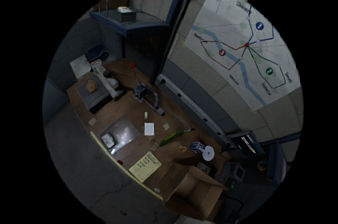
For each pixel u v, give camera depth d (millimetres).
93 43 935
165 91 892
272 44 194
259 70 301
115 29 277
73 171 794
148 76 901
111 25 270
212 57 420
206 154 775
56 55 534
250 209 637
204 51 424
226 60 384
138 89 675
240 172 646
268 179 368
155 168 601
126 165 543
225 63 397
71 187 656
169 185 440
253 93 387
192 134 821
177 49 514
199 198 484
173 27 392
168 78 746
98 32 861
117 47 886
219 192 423
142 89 687
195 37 396
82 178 821
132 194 1023
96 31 822
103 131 573
